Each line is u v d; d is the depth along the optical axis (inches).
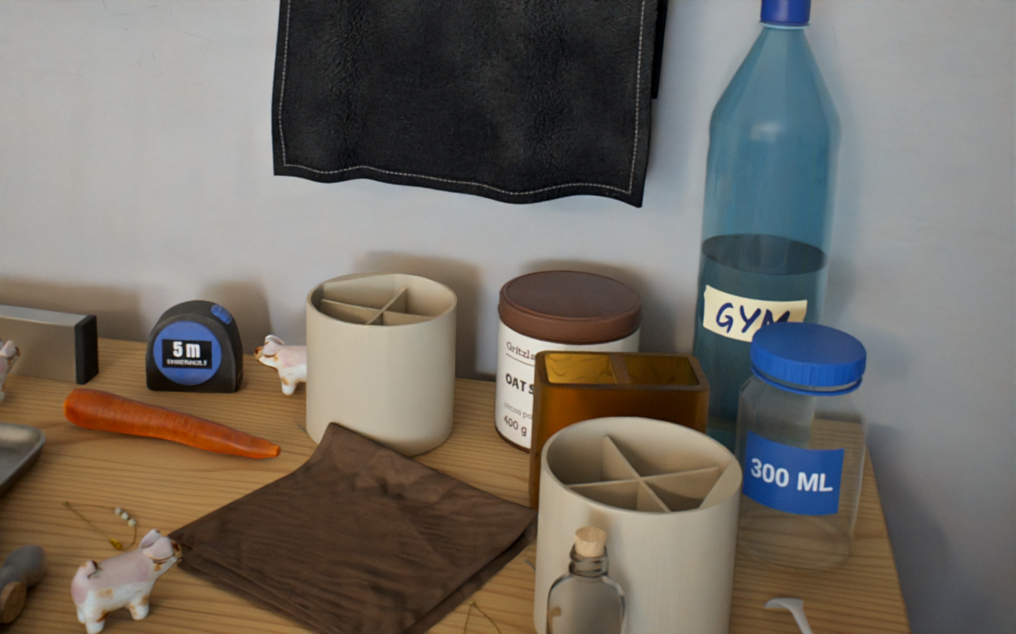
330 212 41.66
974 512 39.58
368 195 41.27
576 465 29.65
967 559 39.96
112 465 34.96
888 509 40.11
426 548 31.13
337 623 28.13
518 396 36.15
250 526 31.85
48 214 43.75
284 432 37.11
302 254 42.19
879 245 38.36
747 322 34.05
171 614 28.57
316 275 42.26
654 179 39.28
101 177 43.04
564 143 35.68
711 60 38.15
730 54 38.00
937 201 37.74
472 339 41.65
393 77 35.78
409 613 28.33
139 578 27.99
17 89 42.94
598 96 35.18
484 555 30.48
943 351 38.68
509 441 36.74
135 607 28.12
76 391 36.91
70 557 30.62
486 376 41.84
